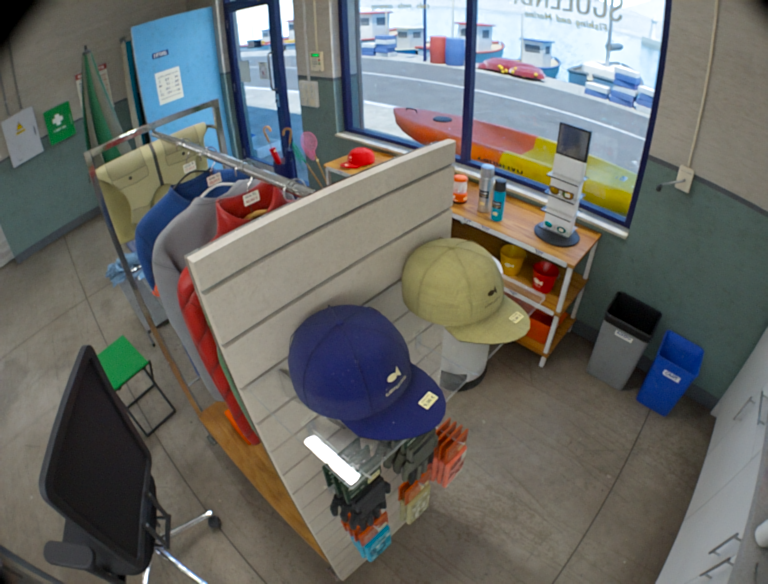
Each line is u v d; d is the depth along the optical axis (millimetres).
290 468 871
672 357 2172
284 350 693
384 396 587
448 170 817
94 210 4298
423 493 1118
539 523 1749
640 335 2016
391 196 725
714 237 1707
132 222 1353
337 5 2630
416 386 630
